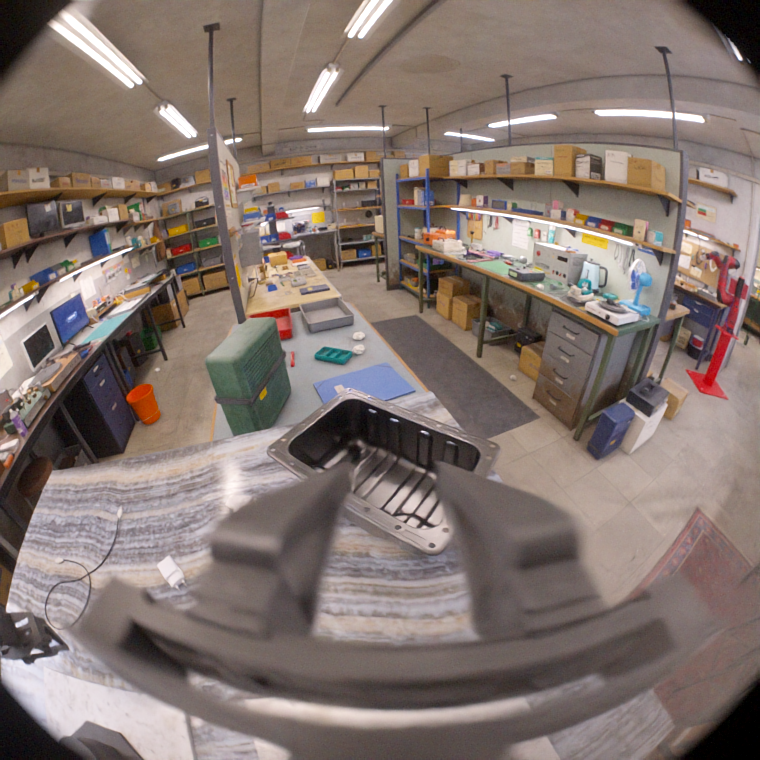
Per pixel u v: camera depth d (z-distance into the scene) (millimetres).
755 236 1437
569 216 1898
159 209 4600
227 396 845
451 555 498
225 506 600
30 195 1042
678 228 1183
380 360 1347
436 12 997
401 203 4056
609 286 1878
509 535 63
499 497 86
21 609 225
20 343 1193
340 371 1288
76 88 702
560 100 1890
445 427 603
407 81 2325
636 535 1175
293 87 2238
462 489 100
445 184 3523
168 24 628
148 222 3906
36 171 1001
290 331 1571
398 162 3720
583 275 1910
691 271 2543
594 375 1700
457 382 2516
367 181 5797
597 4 464
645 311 1523
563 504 1454
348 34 1256
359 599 437
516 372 2601
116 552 457
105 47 484
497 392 2367
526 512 72
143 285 2951
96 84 817
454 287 3419
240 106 2452
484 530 79
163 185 4221
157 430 2139
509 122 2200
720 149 1372
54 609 280
